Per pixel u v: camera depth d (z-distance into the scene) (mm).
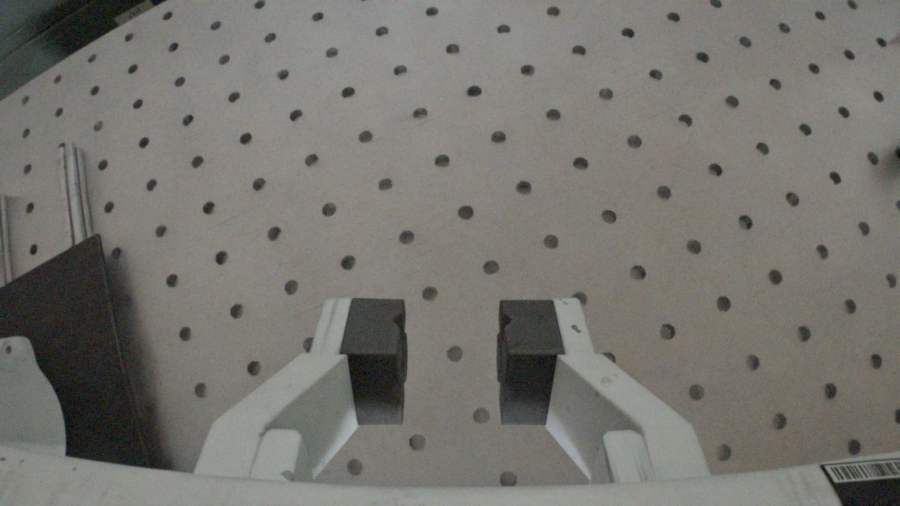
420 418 417
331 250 461
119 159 513
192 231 481
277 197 480
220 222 480
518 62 493
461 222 456
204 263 471
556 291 433
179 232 482
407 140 482
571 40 494
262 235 472
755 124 454
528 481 396
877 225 417
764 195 436
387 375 94
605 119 469
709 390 399
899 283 402
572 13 503
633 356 413
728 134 454
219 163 497
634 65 481
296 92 509
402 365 107
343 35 521
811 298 408
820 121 448
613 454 72
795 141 446
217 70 528
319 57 517
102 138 523
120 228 491
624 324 420
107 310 440
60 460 61
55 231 499
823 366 393
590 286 431
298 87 510
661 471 69
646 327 418
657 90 472
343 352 91
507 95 484
